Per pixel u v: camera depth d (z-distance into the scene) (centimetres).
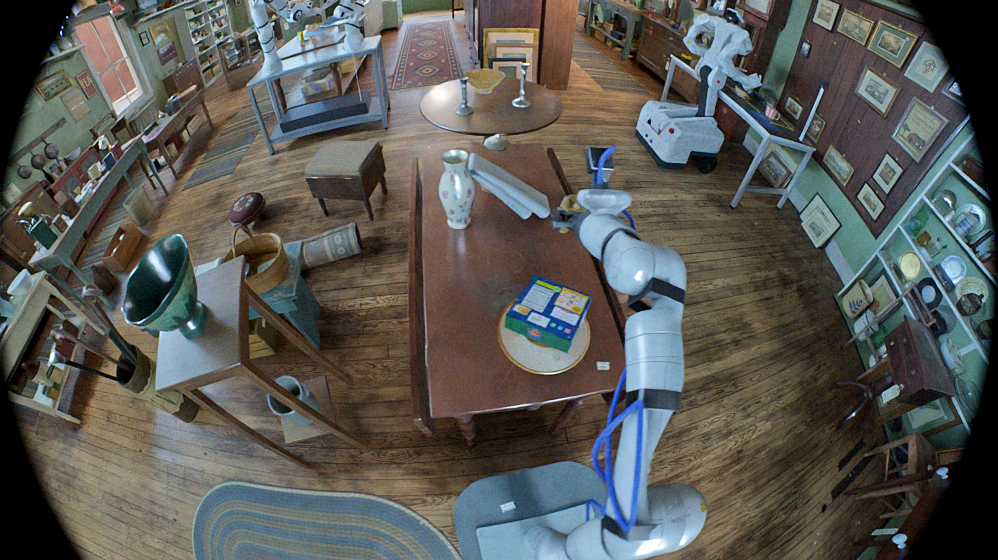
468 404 64.9
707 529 97.5
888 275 126.1
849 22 96.9
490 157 112.2
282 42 450.1
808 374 136.6
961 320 56.9
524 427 130.8
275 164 238.6
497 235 91.0
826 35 124.7
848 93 129.0
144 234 196.0
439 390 66.4
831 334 151.2
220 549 79.3
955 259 66.7
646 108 237.1
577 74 349.2
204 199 217.7
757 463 112.2
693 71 217.7
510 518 85.3
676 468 117.1
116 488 75.7
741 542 89.4
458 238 90.1
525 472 94.2
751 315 162.0
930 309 85.1
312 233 191.2
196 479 97.9
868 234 145.4
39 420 74.6
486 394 66.2
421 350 80.3
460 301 78.9
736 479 109.5
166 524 76.5
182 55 360.4
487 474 119.1
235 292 62.7
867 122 120.1
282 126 236.6
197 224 199.5
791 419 122.5
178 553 69.4
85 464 74.6
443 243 89.0
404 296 166.5
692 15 289.5
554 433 121.3
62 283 107.3
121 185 261.1
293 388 107.4
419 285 92.0
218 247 184.8
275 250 121.6
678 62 233.9
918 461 53.8
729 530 94.8
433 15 576.8
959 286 64.1
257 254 120.2
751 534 90.6
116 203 234.9
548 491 90.4
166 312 42.1
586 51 416.3
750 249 192.9
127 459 89.1
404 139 251.0
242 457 111.3
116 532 60.6
